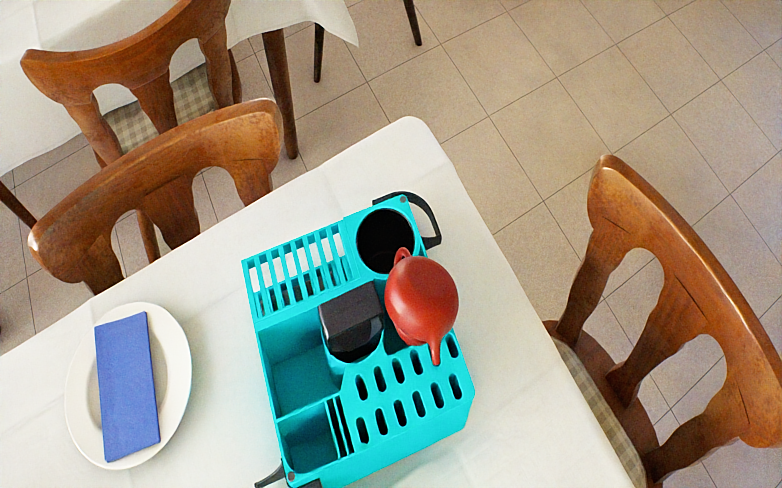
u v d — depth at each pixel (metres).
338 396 0.687
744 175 1.928
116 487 0.721
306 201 0.921
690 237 0.853
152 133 1.326
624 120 2.013
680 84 2.105
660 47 2.187
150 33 1.017
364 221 0.792
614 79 2.099
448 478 0.744
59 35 1.097
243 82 2.043
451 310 0.666
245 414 0.772
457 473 0.747
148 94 1.125
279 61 1.581
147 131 1.327
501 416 0.781
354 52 2.115
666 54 2.172
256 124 0.921
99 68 1.007
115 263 0.947
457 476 0.745
